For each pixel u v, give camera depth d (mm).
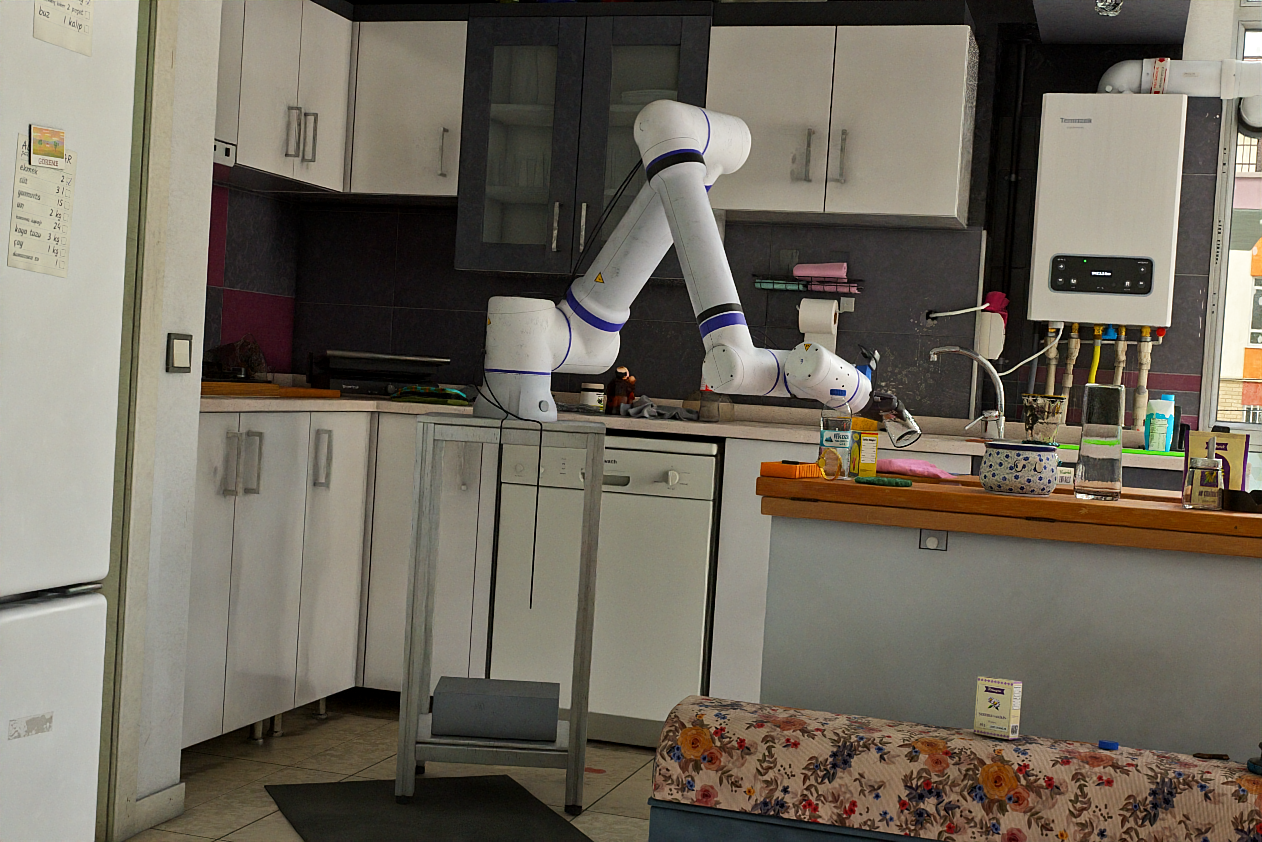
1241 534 2689
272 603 3999
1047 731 2813
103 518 1960
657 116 3411
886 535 2894
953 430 4539
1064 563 2801
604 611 4251
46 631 1870
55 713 1897
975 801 2526
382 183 4731
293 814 3488
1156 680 2758
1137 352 4672
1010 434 4491
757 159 4391
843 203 4322
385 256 5085
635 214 3639
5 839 1825
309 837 3330
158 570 3317
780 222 4684
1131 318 4390
